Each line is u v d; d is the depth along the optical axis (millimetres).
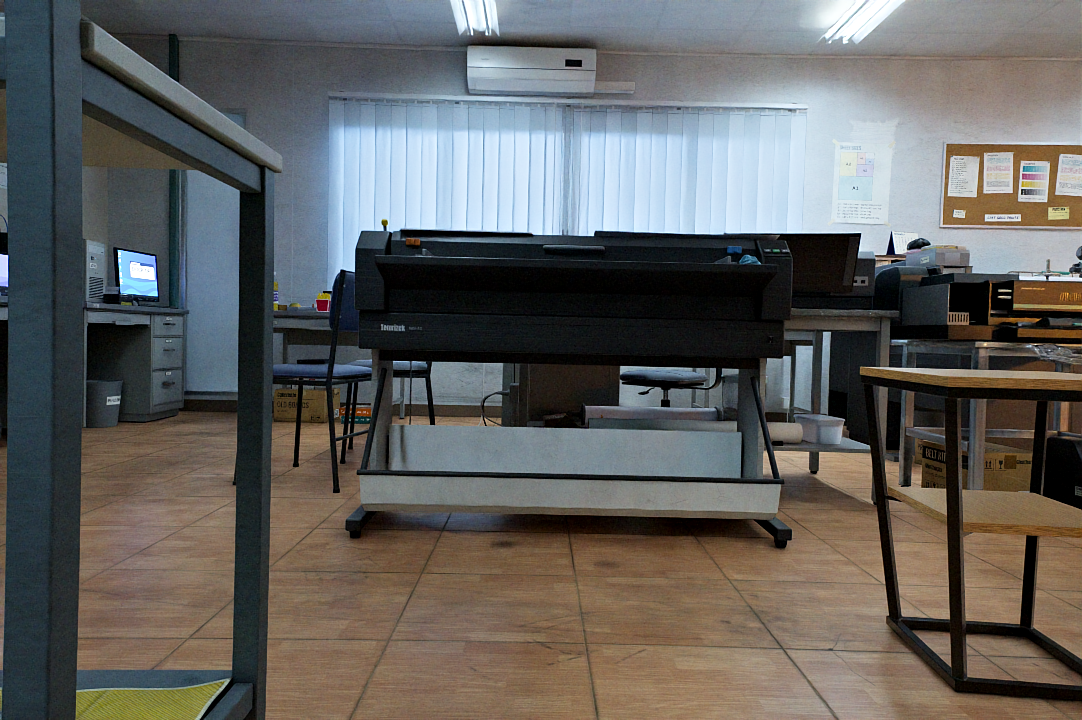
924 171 5296
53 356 440
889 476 3347
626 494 2095
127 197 5252
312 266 5277
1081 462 2657
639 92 5262
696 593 1737
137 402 4593
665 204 5223
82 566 1848
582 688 1257
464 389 5312
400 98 5163
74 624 467
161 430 4283
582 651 1402
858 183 5292
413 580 1779
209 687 759
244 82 5236
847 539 2254
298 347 5292
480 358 2342
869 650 1448
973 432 2590
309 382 2752
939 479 2910
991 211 5297
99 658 1343
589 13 4654
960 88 5282
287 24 4952
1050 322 2451
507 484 2085
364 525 2148
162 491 2696
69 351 453
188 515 2358
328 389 2733
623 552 2050
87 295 4154
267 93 5240
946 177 5287
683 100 5267
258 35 5153
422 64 5243
